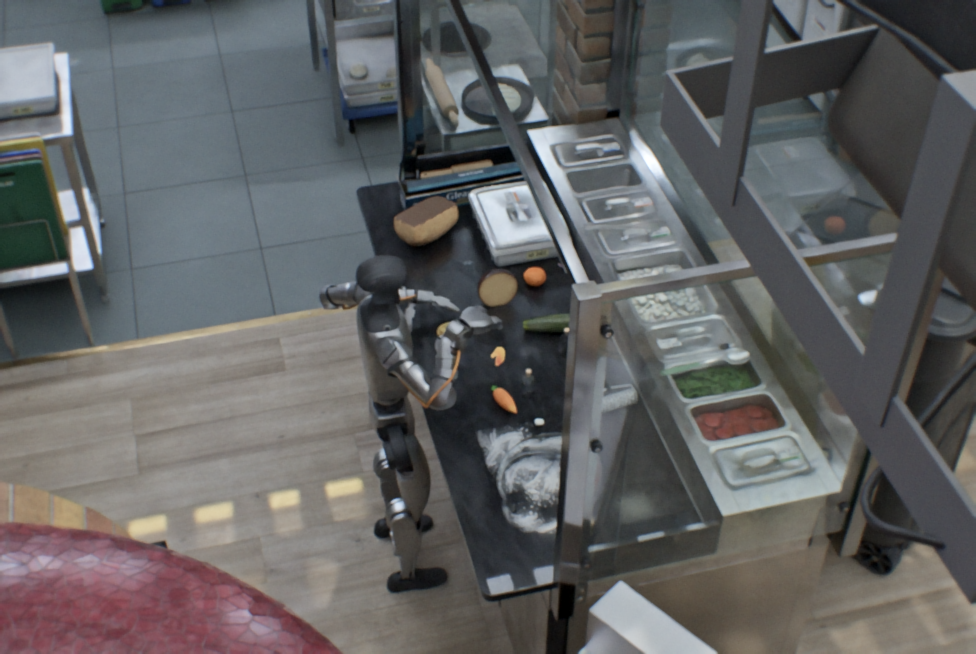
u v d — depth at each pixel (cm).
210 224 578.3
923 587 430.9
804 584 359.3
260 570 437.0
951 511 81.4
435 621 421.6
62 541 250.3
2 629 223.2
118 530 283.2
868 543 428.8
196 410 492.7
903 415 85.3
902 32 88.8
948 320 353.5
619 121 460.1
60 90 502.1
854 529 336.6
